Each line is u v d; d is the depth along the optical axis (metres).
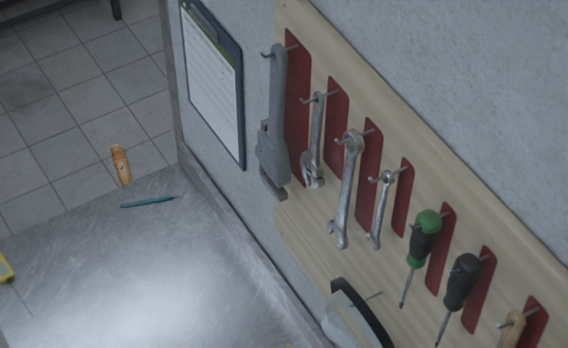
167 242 2.196
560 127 1.017
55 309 2.087
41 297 2.106
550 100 1.012
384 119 1.308
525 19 0.992
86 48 3.876
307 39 1.415
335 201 1.588
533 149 1.075
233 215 2.170
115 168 3.472
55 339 2.042
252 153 1.924
